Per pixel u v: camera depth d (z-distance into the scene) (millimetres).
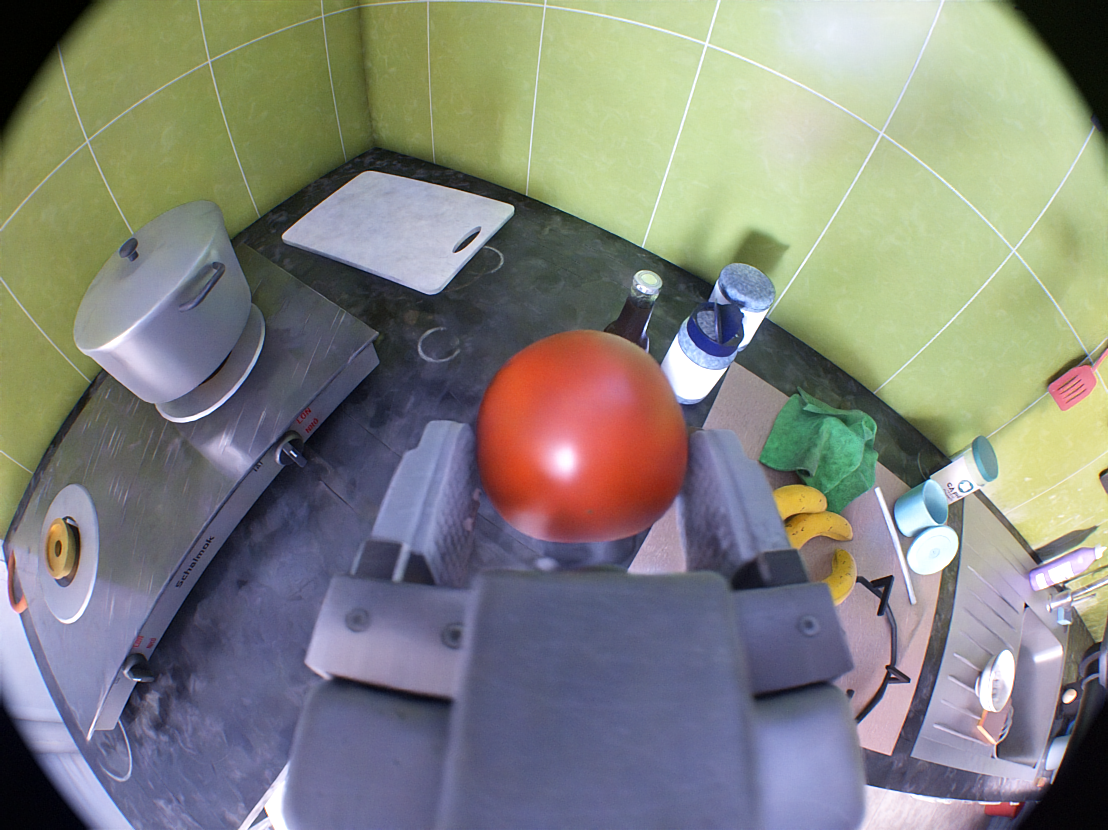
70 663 179
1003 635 378
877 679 366
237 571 369
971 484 428
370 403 493
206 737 259
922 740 306
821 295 550
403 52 567
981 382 426
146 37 192
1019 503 465
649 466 101
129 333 227
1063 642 336
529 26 446
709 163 504
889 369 549
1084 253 167
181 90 330
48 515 252
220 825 195
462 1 438
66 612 208
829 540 461
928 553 422
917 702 343
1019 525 485
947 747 289
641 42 402
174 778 208
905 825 649
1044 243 222
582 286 625
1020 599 412
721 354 443
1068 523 362
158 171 393
